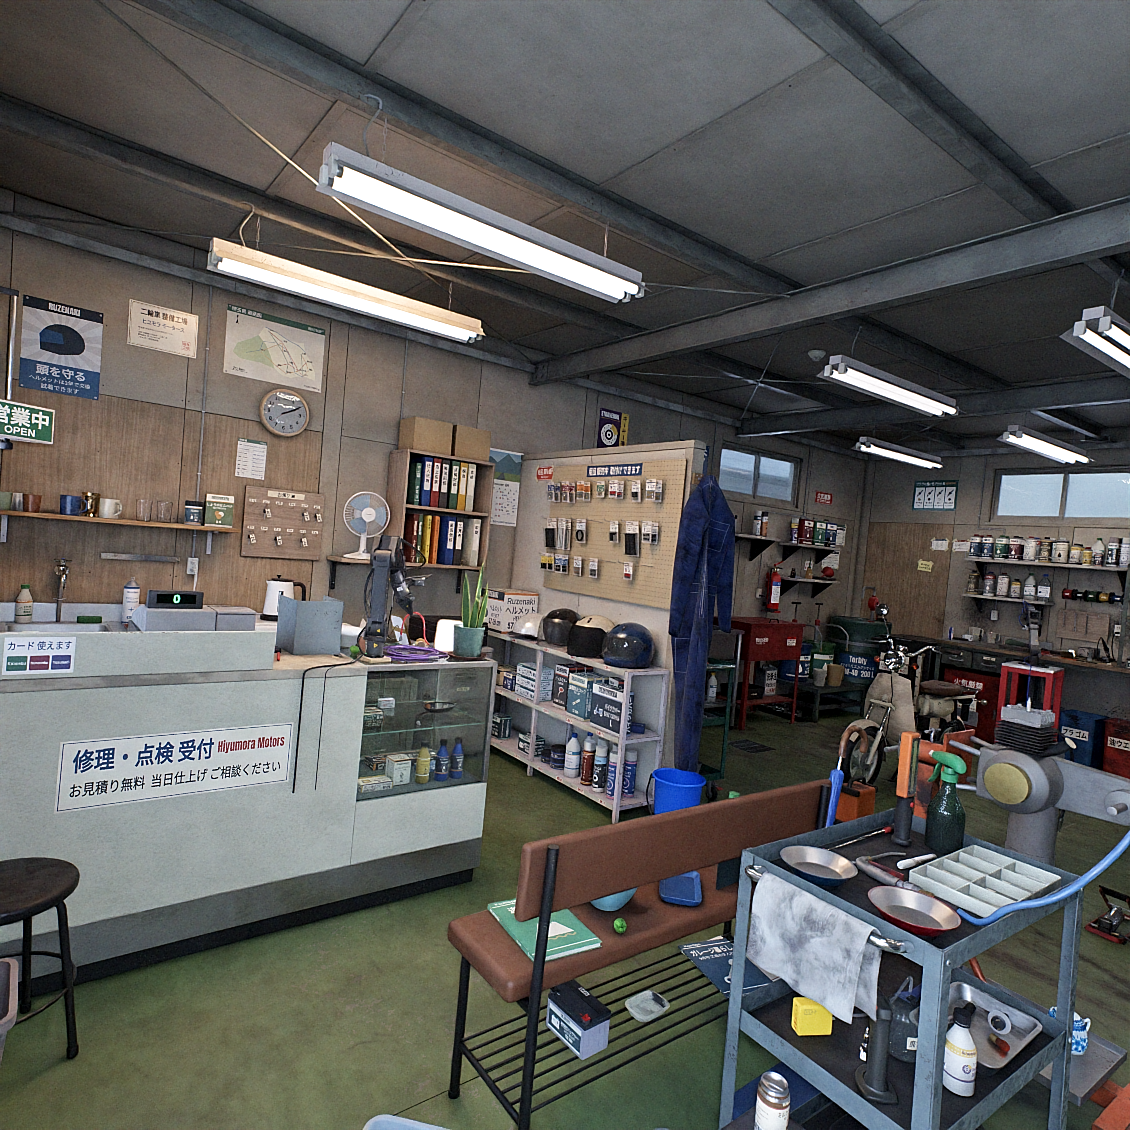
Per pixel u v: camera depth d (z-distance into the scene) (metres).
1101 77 1.963
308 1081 1.822
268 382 4.001
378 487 4.426
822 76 2.022
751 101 2.139
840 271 3.296
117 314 3.569
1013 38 1.844
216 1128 1.672
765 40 1.904
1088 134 2.201
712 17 1.840
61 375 3.455
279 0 1.933
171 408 3.732
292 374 4.072
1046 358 4.327
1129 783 1.959
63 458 3.483
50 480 3.460
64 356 3.457
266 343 3.979
